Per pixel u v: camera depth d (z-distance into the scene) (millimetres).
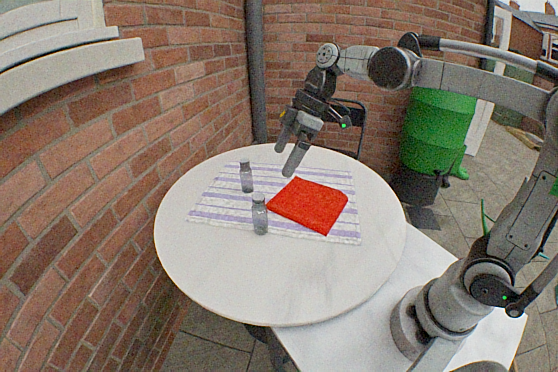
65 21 304
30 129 276
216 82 1030
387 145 1847
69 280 390
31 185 295
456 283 223
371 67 222
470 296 208
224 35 1006
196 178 675
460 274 223
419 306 278
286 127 380
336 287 372
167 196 599
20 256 265
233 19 1065
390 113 1675
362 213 531
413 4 1136
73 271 403
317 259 424
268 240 467
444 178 1794
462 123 1128
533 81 2953
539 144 2764
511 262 160
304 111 307
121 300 563
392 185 1743
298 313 335
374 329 333
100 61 370
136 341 613
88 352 406
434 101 1152
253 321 326
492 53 150
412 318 302
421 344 264
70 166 391
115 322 531
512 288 148
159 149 707
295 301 353
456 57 1257
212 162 759
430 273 414
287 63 1626
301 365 293
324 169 700
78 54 310
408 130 1409
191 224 508
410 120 1373
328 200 556
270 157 781
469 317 200
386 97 1606
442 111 1138
